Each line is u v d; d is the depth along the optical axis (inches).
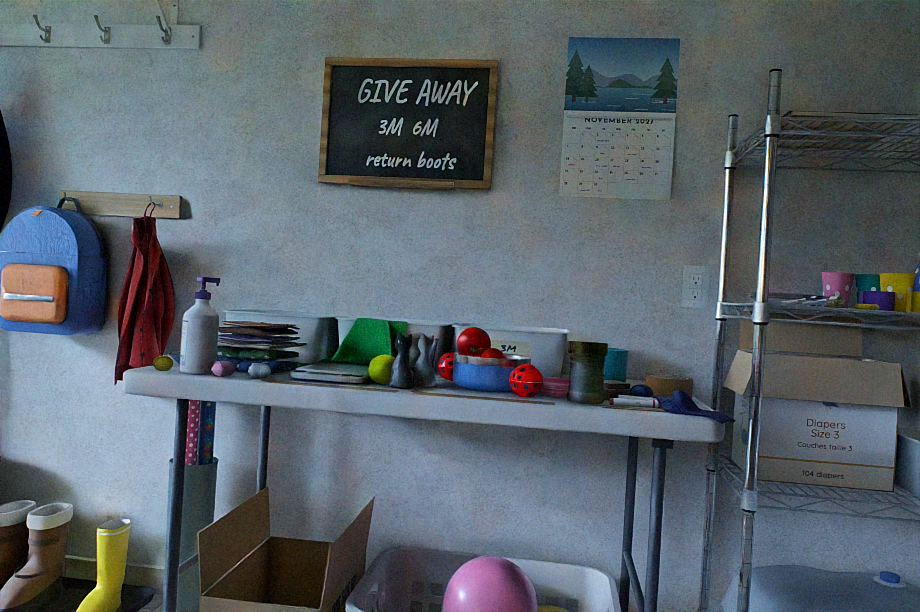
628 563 68.37
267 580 75.95
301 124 81.20
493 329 67.76
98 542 75.27
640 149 76.08
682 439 51.56
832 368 62.10
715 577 74.95
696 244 75.42
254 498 72.56
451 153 78.47
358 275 80.22
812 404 62.65
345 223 80.45
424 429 79.12
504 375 57.96
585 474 76.79
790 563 73.98
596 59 76.74
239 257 82.08
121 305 79.17
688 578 75.31
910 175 72.70
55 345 85.04
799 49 74.18
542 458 77.40
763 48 74.65
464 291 78.63
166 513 83.06
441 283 78.97
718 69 75.24
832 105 73.72
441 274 78.98
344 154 80.06
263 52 81.85
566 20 77.35
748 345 70.90
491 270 78.25
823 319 70.50
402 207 79.61
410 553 73.71
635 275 76.23
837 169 72.57
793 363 62.59
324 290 80.73
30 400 85.42
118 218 84.08
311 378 58.16
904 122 58.27
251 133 81.98
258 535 73.12
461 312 78.66
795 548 73.93
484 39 78.51
